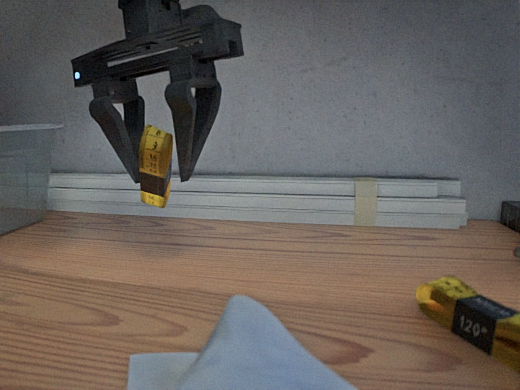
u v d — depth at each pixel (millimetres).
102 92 366
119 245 459
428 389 174
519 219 401
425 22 468
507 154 446
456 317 217
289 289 314
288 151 566
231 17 573
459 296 222
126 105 397
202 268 375
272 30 552
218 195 552
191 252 422
